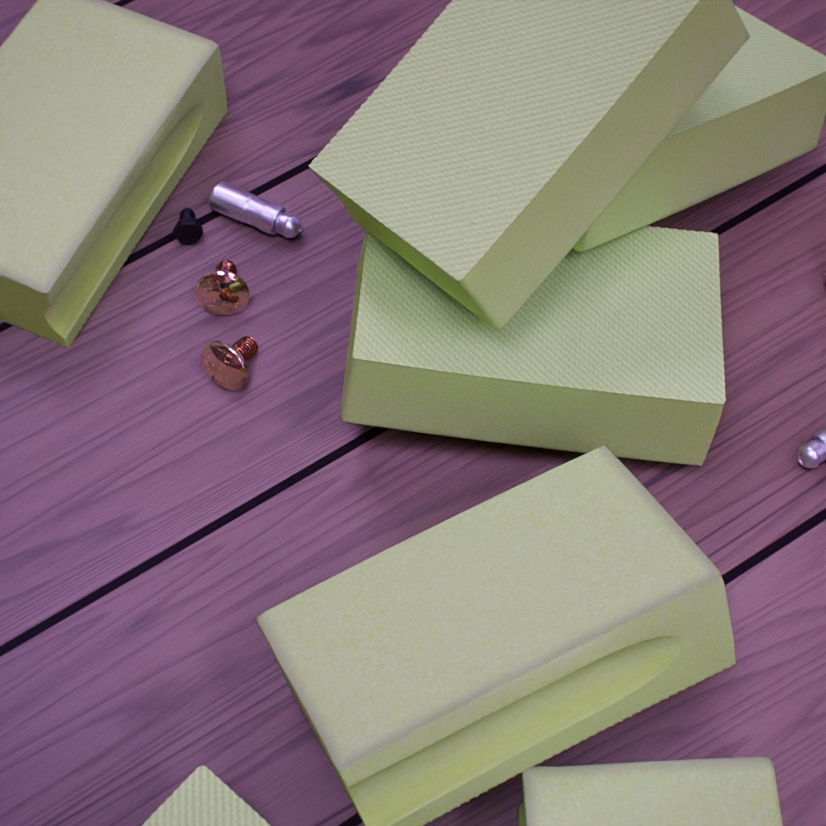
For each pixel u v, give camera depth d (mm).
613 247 627
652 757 578
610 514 556
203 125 696
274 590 609
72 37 682
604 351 599
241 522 622
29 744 583
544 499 569
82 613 606
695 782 534
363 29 734
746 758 538
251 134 708
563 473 577
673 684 543
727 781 534
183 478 631
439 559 560
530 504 569
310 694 530
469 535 565
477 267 550
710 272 624
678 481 628
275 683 592
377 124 585
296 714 587
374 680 527
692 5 550
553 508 565
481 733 527
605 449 582
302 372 652
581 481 572
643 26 556
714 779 534
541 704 530
